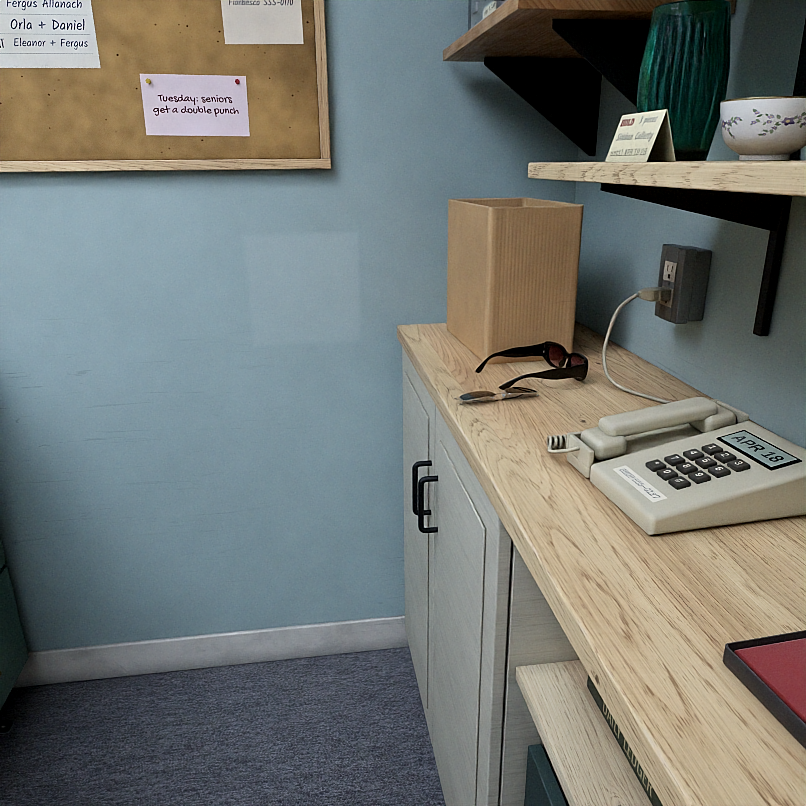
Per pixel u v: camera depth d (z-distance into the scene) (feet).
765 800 1.272
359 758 4.970
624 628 1.742
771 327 2.970
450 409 3.292
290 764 4.925
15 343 4.791
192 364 5.020
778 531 2.189
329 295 4.996
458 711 3.577
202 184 4.623
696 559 2.040
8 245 4.576
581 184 4.882
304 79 4.464
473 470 2.839
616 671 1.596
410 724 5.266
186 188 4.617
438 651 4.103
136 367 4.968
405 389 4.883
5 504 5.169
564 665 2.854
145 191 4.587
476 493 2.951
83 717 5.361
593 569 1.995
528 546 2.150
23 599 5.451
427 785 4.750
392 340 5.177
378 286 5.025
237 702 5.496
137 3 4.192
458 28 4.530
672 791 1.325
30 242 4.589
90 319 4.810
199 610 5.714
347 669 5.843
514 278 3.877
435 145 4.755
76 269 4.687
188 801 4.647
